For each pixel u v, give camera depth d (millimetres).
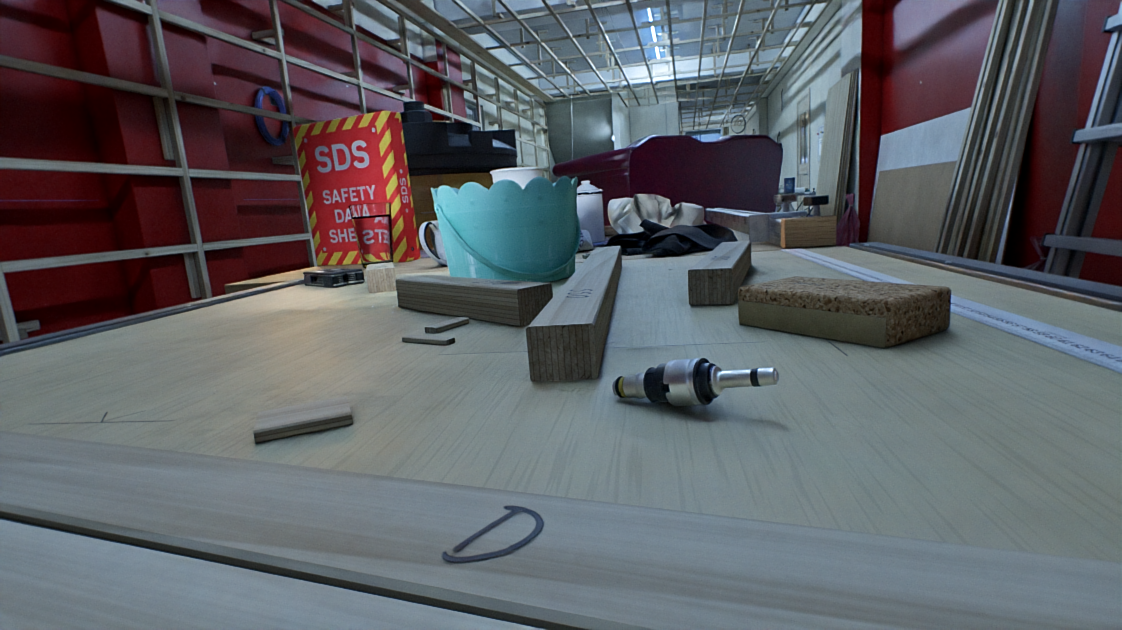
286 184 3935
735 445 217
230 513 128
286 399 320
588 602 91
